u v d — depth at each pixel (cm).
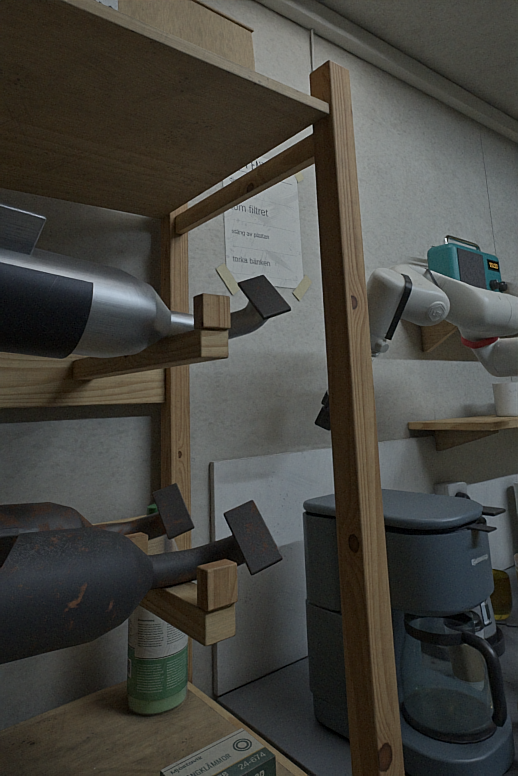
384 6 138.8
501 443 157.6
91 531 49.5
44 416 81.2
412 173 156.0
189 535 86.7
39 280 46.0
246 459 100.9
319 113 63.6
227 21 70.9
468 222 171.2
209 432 98.6
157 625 72.3
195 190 85.1
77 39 49.3
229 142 69.9
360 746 52.4
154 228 99.0
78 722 70.1
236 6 122.8
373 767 51.0
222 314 54.0
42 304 46.0
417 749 68.4
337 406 58.8
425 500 84.4
